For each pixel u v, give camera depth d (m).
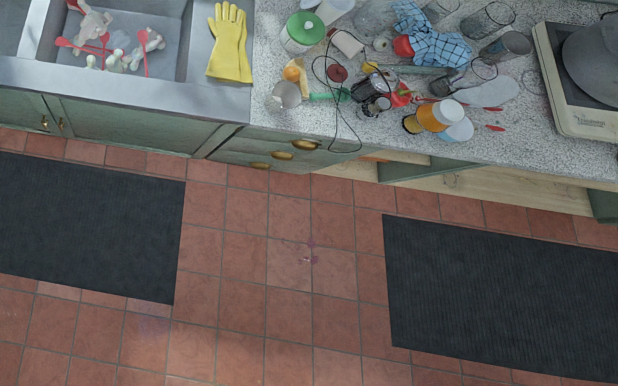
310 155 1.630
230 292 1.915
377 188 2.089
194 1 1.490
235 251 1.983
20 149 2.182
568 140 1.287
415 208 2.051
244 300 1.902
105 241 2.001
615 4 1.492
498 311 1.872
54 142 2.196
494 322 1.854
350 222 2.028
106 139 2.010
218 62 1.375
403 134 1.299
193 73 1.383
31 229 2.024
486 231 2.005
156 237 2.006
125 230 2.020
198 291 1.918
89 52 1.697
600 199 1.904
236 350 1.826
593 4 1.475
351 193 2.082
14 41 1.753
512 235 1.997
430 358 1.808
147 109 1.358
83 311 1.890
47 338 1.849
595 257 1.954
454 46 1.366
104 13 1.727
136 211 2.054
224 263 1.963
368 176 2.000
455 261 1.953
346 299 1.901
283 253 1.978
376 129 1.306
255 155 1.782
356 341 1.835
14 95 1.554
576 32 1.325
